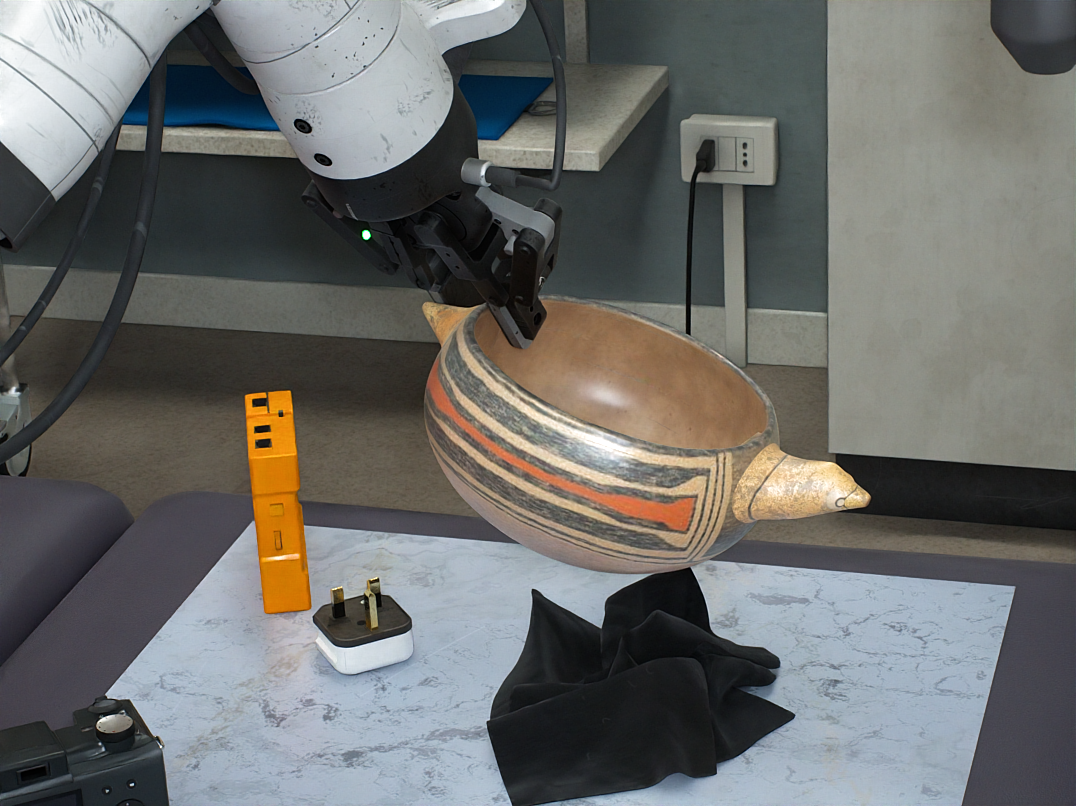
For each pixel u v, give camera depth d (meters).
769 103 3.236
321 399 3.335
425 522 1.628
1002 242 2.718
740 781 1.326
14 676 1.476
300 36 1.027
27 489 1.698
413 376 3.391
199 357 3.487
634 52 3.258
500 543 1.588
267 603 1.513
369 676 1.444
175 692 1.438
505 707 1.396
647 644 1.371
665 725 1.340
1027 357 2.761
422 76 1.074
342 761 1.363
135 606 1.538
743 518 1.149
